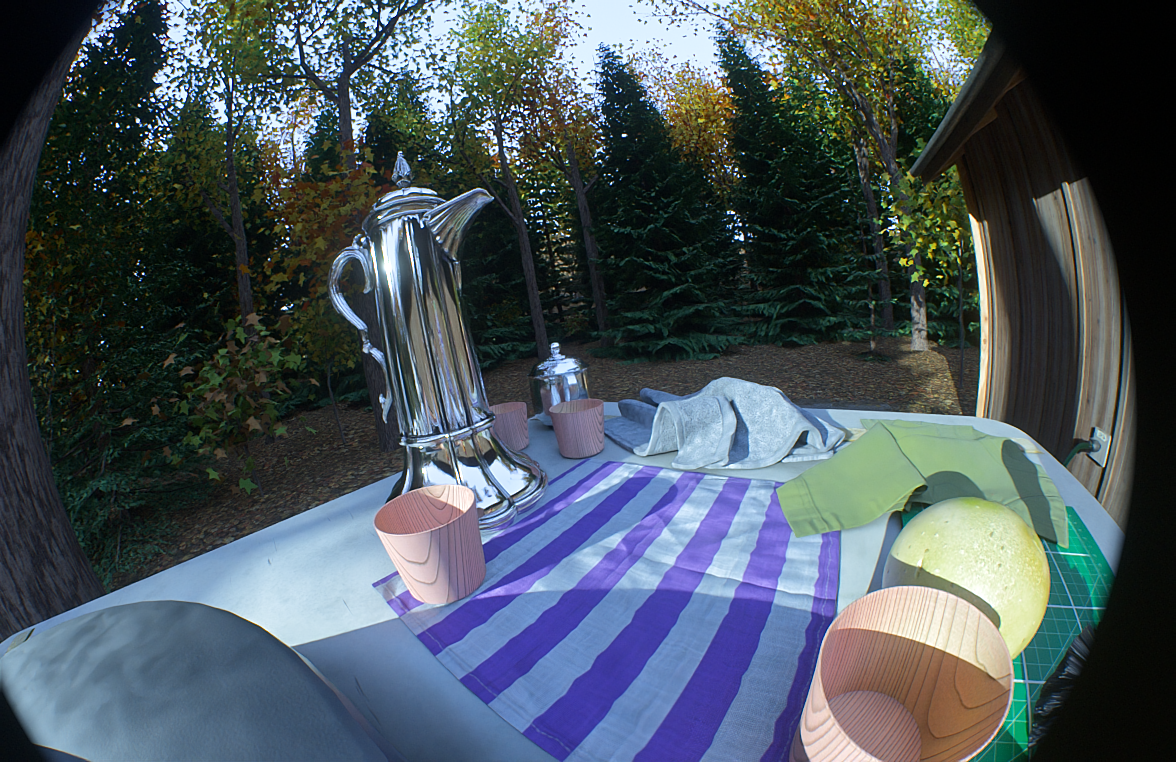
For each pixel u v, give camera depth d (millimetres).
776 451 256
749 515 199
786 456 257
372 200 3437
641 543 201
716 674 103
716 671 104
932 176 1053
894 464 158
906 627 54
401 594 187
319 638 149
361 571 216
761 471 255
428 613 169
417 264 238
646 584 166
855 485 177
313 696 64
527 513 268
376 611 174
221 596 177
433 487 213
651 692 103
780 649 101
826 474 199
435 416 258
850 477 186
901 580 69
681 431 297
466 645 144
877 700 53
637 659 122
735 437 301
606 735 89
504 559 212
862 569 121
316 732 52
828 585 121
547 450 412
